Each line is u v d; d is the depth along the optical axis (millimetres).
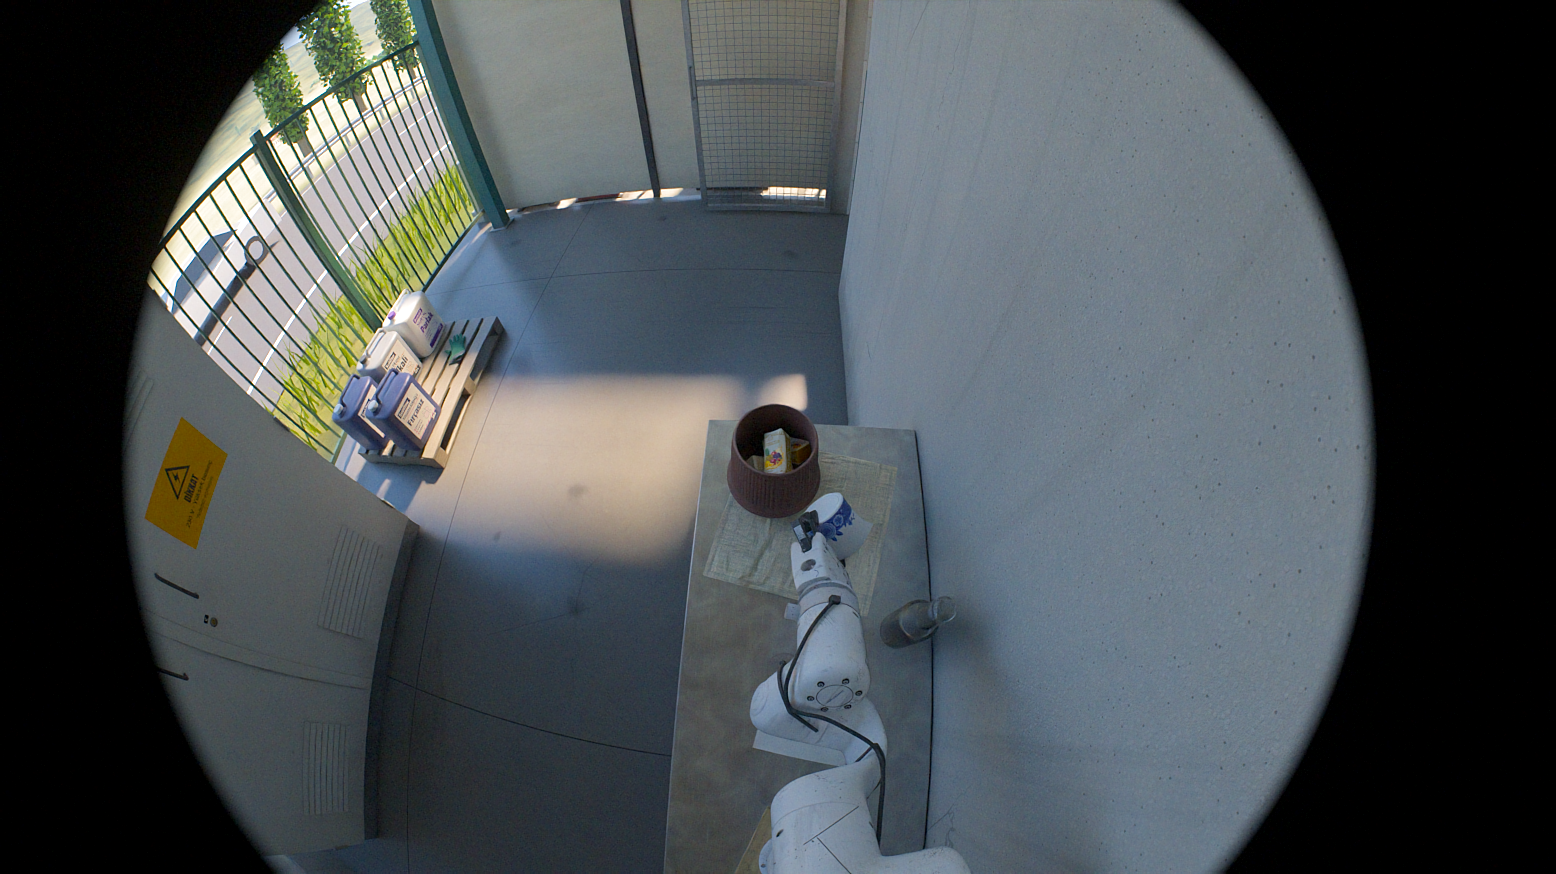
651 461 2016
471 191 2944
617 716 1498
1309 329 107
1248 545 169
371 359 1867
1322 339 97
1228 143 129
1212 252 187
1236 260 163
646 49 2055
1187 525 237
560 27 1823
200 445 632
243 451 826
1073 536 406
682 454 2028
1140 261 279
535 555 1812
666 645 1633
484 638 1630
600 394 2208
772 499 858
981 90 517
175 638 436
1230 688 155
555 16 1739
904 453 1003
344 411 1697
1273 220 115
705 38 1999
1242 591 168
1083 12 215
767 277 2593
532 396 2225
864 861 222
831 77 2205
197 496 618
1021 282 518
